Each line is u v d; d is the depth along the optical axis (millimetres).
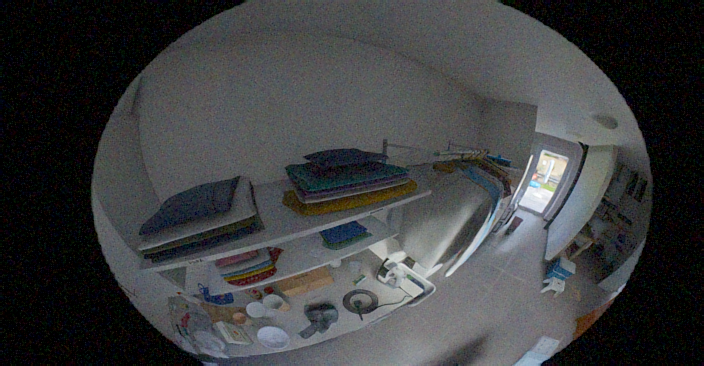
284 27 176
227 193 279
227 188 312
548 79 285
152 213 215
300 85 430
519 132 1083
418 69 640
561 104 488
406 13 139
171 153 266
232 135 398
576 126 721
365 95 597
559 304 583
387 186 414
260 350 232
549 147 2225
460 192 596
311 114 527
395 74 598
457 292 1369
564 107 503
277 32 197
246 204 278
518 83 528
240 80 292
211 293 286
